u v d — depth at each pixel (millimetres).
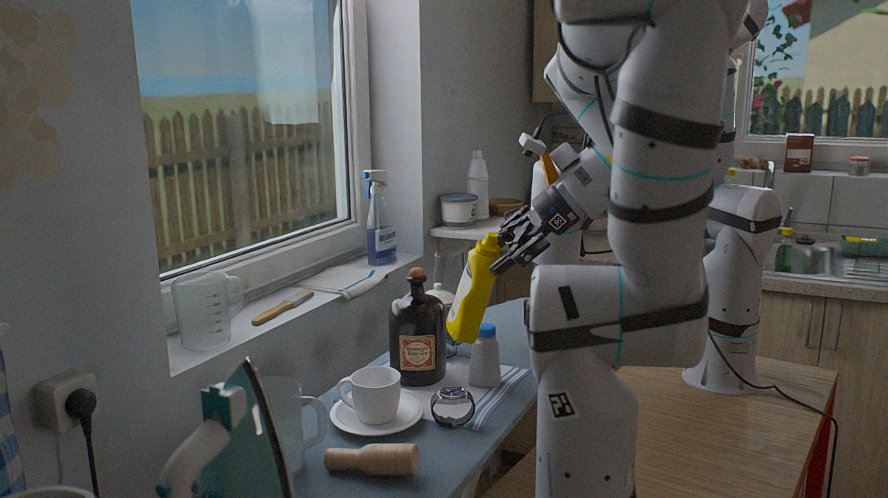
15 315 957
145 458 1179
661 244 769
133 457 1157
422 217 1965
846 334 2041
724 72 701
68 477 1053
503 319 1693
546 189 1182
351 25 1826
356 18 1836
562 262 1363
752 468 1223
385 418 1176
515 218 1255
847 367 2059
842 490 2138
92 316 1063
